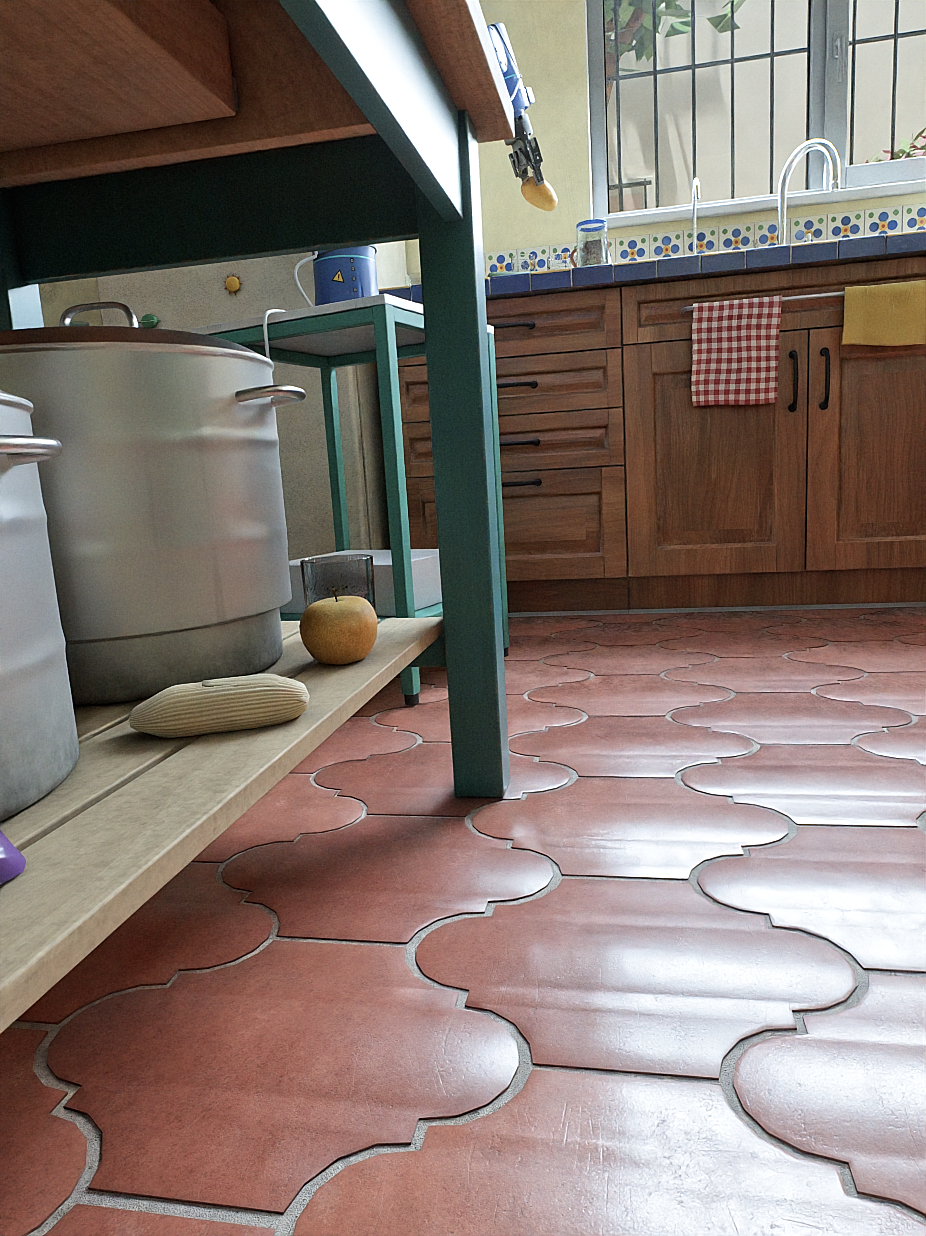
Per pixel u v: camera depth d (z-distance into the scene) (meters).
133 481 0.692
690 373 2.117
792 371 2.063
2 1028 0.316
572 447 2.206
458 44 0.778
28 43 0.554
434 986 0.683
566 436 2.199
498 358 2.387
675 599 2.285
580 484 2.213
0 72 0.590
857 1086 0.544
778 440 2.099
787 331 2.119
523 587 2.360
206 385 0.722
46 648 0.516
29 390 0.662
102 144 0.713
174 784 0.523
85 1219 0.479
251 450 0.773
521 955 0.715
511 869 0.870
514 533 2.272
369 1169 0.502
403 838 0.960
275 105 0.680
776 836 0.908
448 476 0.994
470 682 1.037
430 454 2.279
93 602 0.697
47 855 0.430
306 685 0.759
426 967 0.706
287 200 1.002
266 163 0.999
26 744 0.489
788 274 2.025
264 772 0.543
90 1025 0.655
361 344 1.792
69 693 0.560
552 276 2.091
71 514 0.682
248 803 0.520
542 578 2.279
